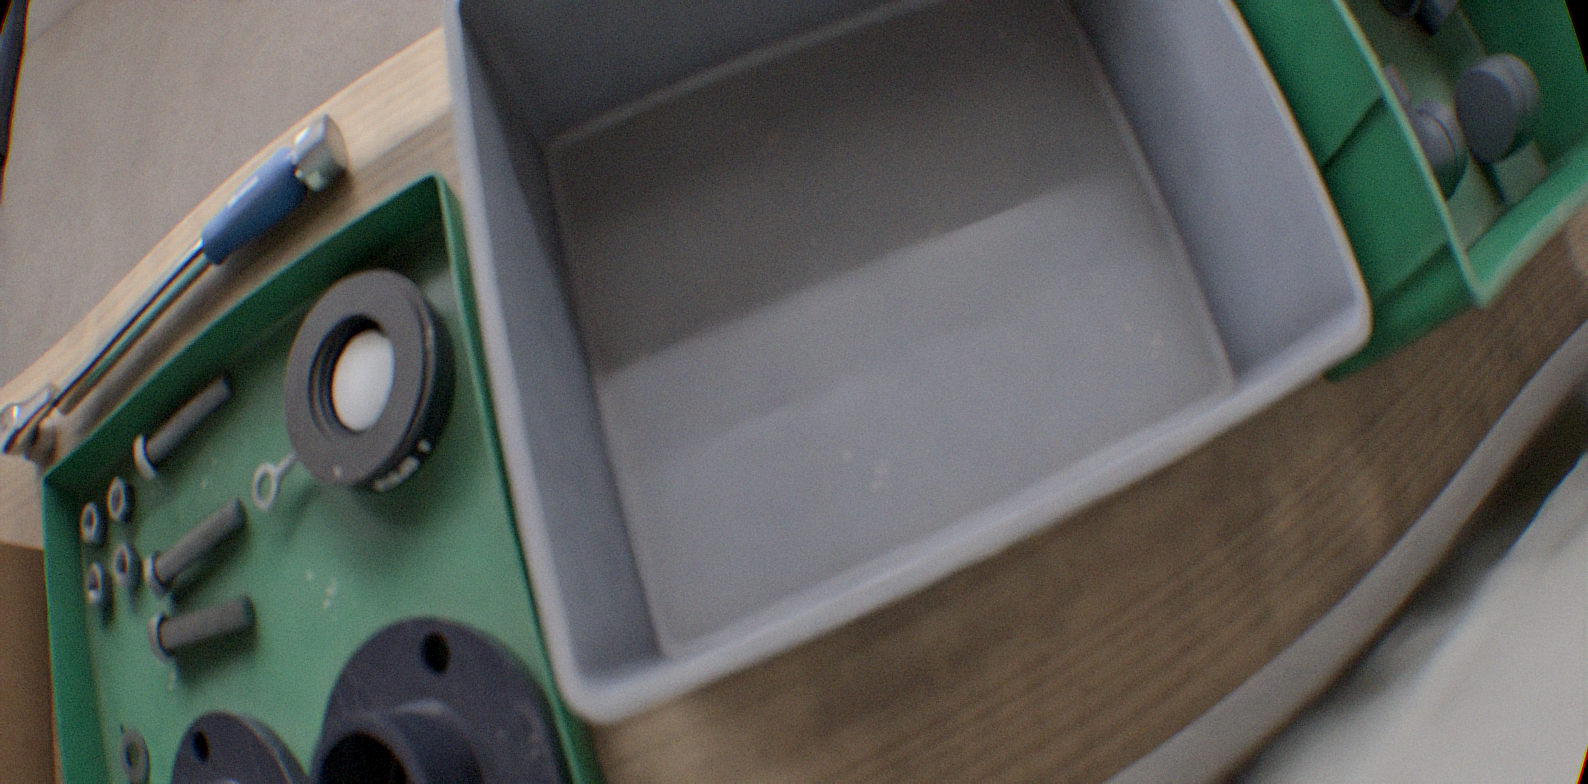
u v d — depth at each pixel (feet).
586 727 1.151
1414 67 1.432
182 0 2.533
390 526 1.246
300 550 1.239
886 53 1.413
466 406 1.289
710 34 1.328
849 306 1.305
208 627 1.157
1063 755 1.154
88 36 2.561
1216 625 1.187
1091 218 1.332
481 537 1.240
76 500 1.256
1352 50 0.874
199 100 2.367
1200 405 1.251
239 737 1.096
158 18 2.526
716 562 1.220
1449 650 0.940
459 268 1.223
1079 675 1.180
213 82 2.380
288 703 1.179
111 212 2.288
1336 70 0.933
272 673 1.190
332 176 1.380
